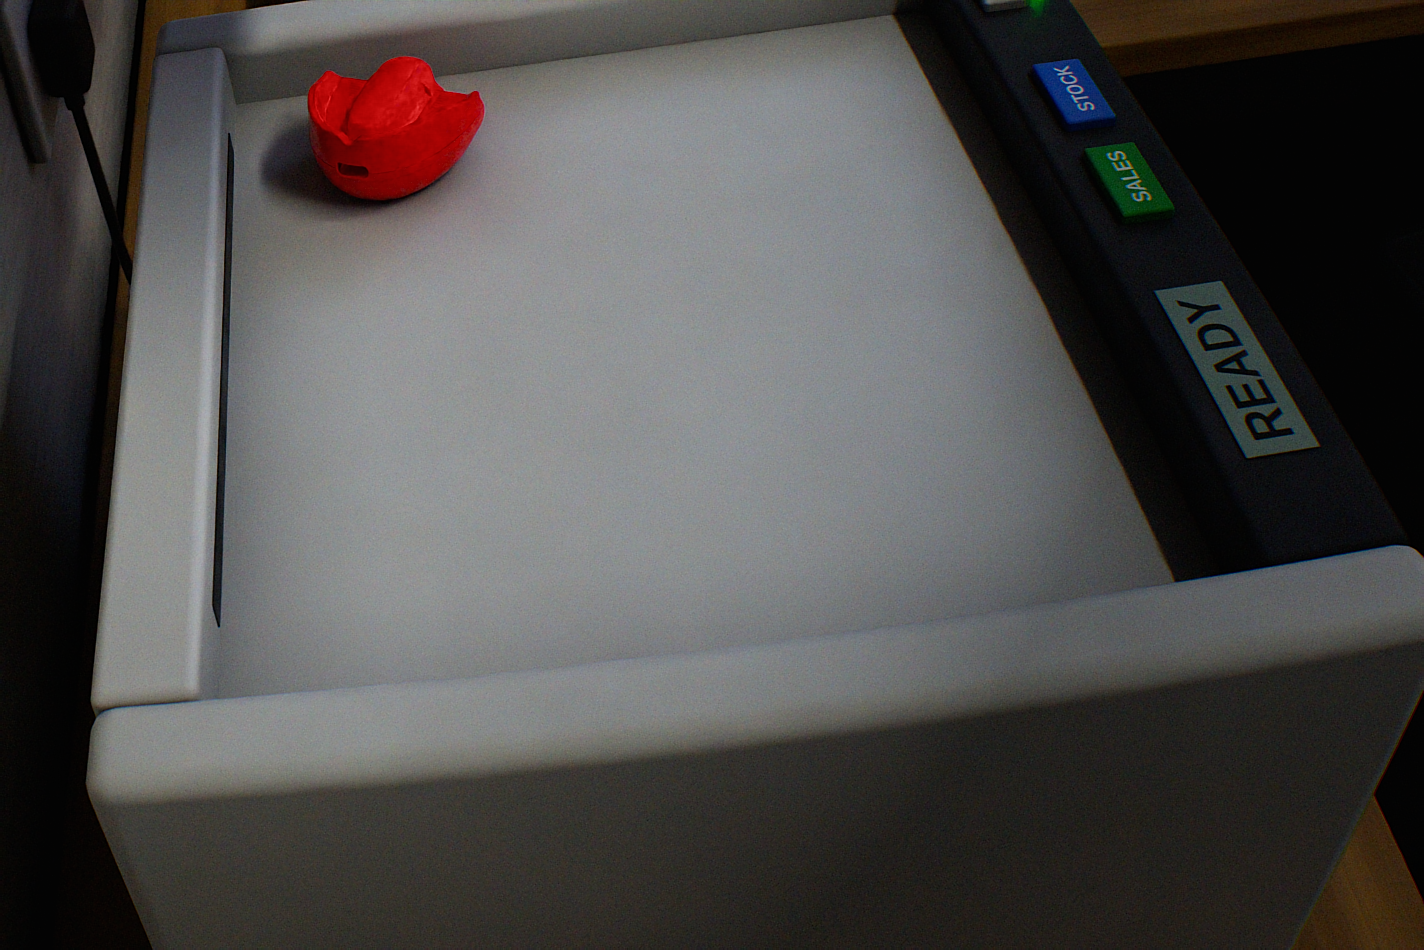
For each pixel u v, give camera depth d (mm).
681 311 558
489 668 464
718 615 460
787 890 440
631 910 448
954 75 623
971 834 421
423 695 428
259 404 567
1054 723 391
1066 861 429
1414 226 1107
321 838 433
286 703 436
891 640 407
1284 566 392
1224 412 437
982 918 448
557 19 676
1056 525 454
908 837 423
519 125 657
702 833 424
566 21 676
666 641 457
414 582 494
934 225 562
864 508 476
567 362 551
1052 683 386
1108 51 922
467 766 412
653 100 651
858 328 533
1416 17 890
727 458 504
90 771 434
